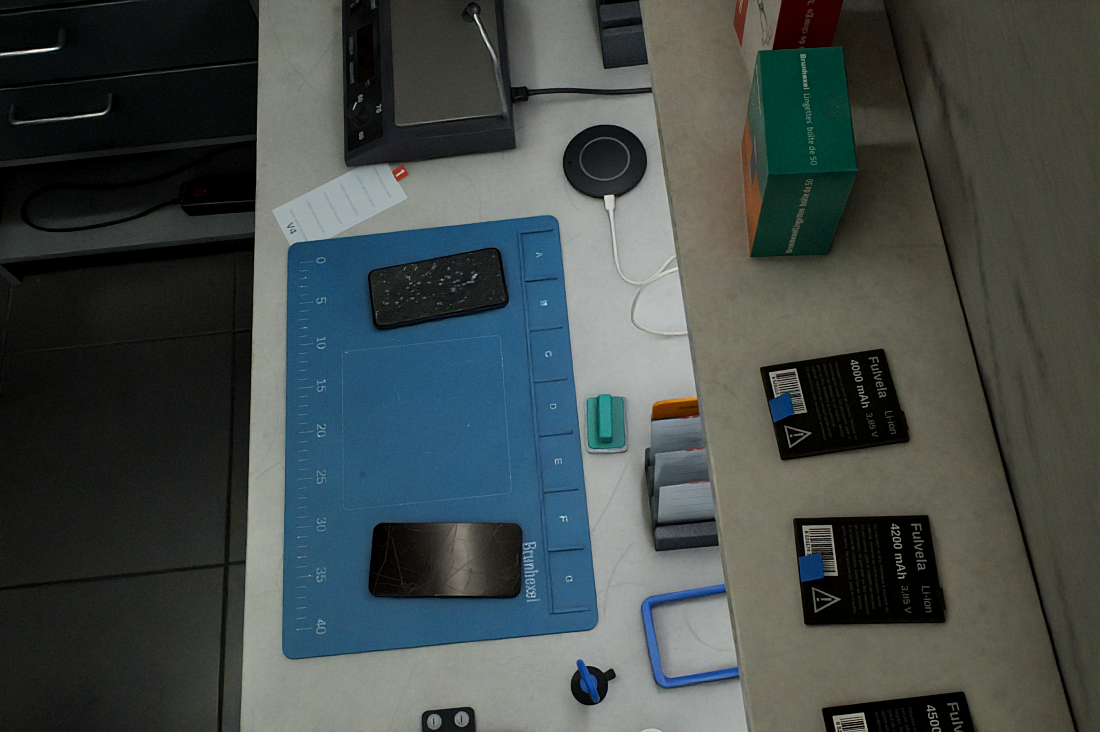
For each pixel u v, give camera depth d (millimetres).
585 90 1280
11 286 2197
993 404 655
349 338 1197
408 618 1072
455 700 1041
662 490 959
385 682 1053
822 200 643
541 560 1083
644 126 1276
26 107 1697
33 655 1903
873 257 702
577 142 1263
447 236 1237
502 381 1162
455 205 1255
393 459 1138
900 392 665
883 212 714
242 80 1674
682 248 716
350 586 1089
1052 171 546
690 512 1023
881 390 663
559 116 1291
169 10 1527
